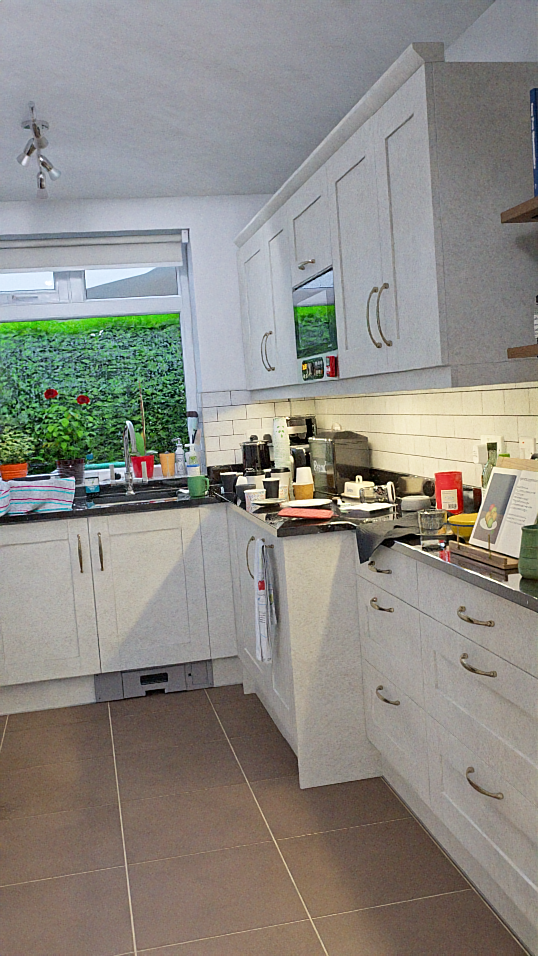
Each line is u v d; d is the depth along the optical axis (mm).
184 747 3652
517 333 2301
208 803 3126
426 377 2430
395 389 2673
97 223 4669
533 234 2290
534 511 2169
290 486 4332
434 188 2234
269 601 3322
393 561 2758
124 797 3223
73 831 2990
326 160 3072
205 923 2407
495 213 2266
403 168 2419
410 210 2397
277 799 3118
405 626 2704
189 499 4233
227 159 4086
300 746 3172
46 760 3620
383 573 2863
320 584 3145
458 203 2245
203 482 4331
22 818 3114
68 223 4641
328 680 3176
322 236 3225
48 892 2621
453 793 2464
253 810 3048
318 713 3177
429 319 2316
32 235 4661
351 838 2808
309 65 2995
